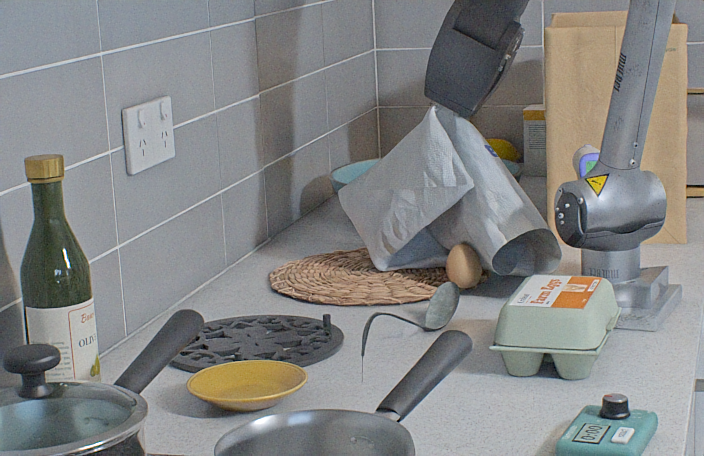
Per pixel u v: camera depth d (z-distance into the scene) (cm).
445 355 111.0
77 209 140.0
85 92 141.2
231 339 147.0
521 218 156.4
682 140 179.9
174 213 163.4
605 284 138.9
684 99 178.6
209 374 132.4
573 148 183.3
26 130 129.9
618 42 179.0
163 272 160.7
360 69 239.3
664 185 182.1
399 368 137.3
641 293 147.3
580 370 130.8
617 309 141.0
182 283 166.1
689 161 211.1
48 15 133.5
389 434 100.5
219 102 176.6
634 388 128.4
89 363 122.7
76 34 139.0
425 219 163.8
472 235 161.2
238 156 183.4
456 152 159.5
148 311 156.8
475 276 161.6
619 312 141.3
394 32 246.5
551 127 182.4
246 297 166.3
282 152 200.4
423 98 247.8
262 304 162.9
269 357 142.0
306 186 211.5
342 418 103.0
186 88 166.3
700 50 232.9
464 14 157.4
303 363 138.7
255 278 175.1
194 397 131.6
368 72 244.3
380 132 251.4
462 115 160.7
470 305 158.4
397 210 165.0
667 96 179.2
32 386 99.9
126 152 150.0
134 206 152.8
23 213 129.6
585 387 129.3
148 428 124.0
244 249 186.3
